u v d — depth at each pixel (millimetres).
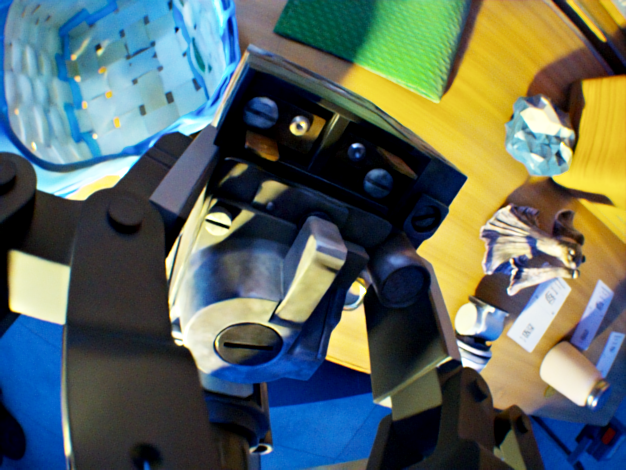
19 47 150
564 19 276
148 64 246
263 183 73
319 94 70
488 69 283
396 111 282
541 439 1220
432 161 86
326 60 266
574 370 315
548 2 269
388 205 83
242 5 245
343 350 324
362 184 80
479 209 312
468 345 296
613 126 227
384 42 262
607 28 285
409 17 258
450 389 64
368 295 106
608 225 328
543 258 336
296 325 76
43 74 185
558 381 332
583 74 296
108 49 235
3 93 138
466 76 282
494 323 302
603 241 348
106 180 263
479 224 315
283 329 75
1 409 1151
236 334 74
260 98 65
